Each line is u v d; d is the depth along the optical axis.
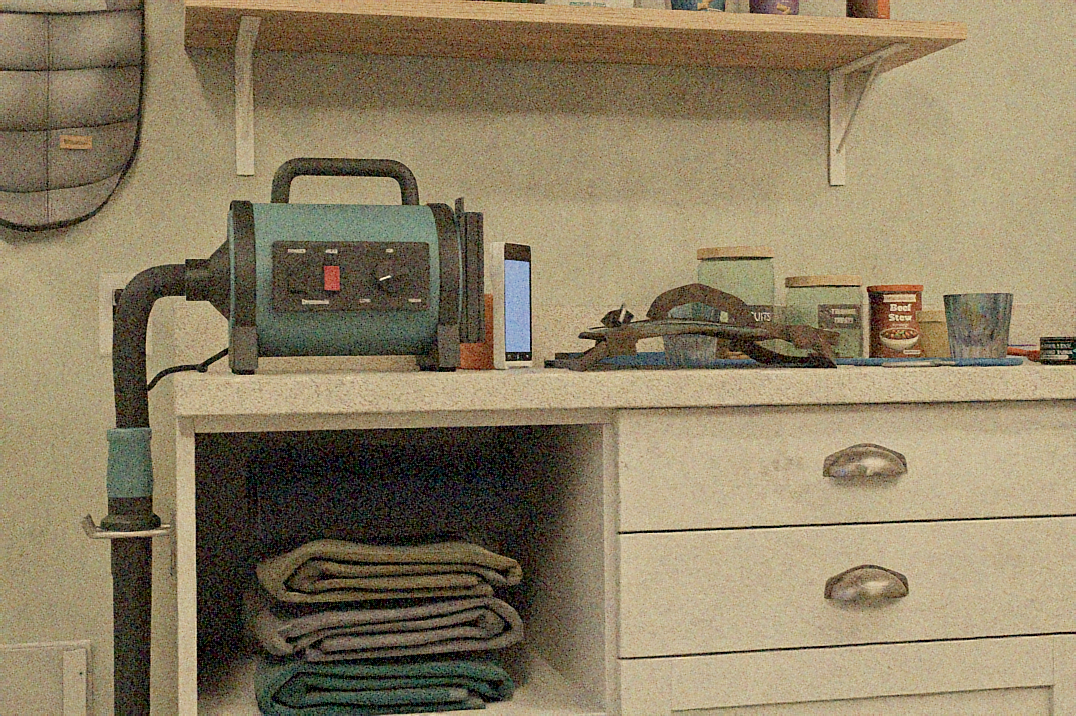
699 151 2.231
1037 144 2.365
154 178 2.043
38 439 2.009
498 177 2.158
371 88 2.114
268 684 1.608
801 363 1.774
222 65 2.064
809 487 1.654
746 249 2.069
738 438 1.634
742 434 1.635
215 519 2.058
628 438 1.604
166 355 2.048
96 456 2.026
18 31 1.912
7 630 2.001
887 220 2.305
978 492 1.704
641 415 1.608
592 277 2.192
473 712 1.629
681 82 2.224
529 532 1.963
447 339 1.756
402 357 2.105
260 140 2.077
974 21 2.338
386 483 1.680
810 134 2.274
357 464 1.683
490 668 1.663
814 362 1.783
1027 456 1.718
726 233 2.242
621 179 2.202
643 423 1.608
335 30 1.951
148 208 2.042
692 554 1.622
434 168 2.136
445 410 1.533
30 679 1.989
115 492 1.572
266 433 2.074
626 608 1.604
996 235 2.349
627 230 2.205
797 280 2.122
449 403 1.533
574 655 1.748
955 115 2.331
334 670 1.617
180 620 1.514
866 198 2.296
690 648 1.622
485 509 1.712
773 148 2.259
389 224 1.751
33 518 2.008
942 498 1.693
